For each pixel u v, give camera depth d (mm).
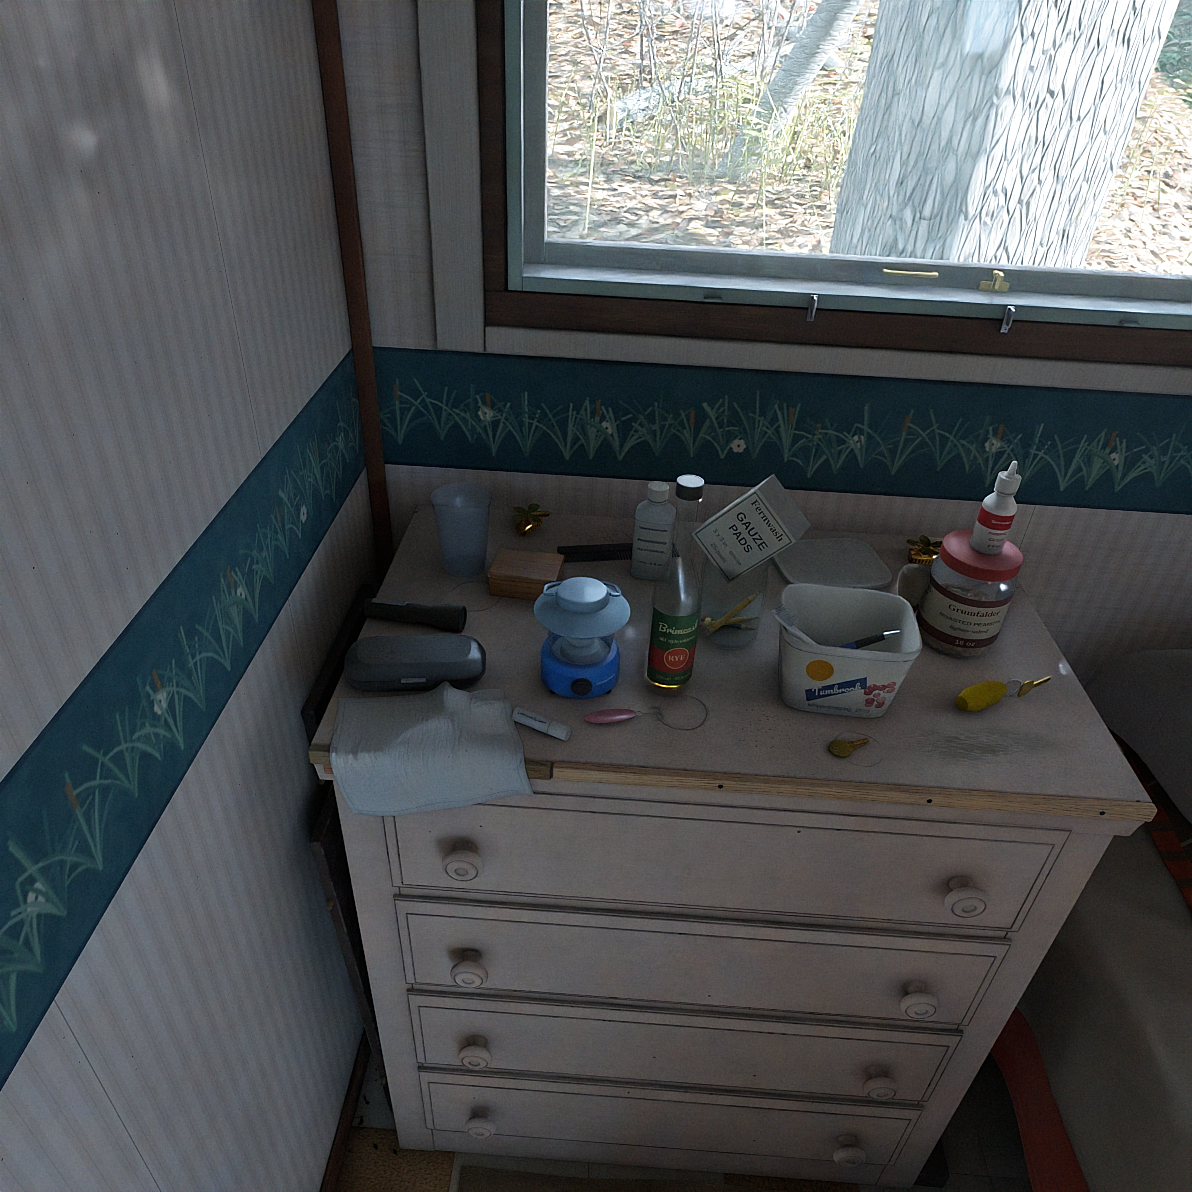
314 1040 1312
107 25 648
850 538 1327
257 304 941
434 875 1050
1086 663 1538
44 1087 656
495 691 1024
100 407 670
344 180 1143
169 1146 865
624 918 1090
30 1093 640
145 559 749
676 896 1048
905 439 1318
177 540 802
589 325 1238
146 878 786
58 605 635
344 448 1269
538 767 934
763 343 1233
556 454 1364
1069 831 958
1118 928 1173
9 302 564
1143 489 1344
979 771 953
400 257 1207
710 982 1146
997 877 997
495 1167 1489
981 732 1003
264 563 1005
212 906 927
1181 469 1322
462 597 1176
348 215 1168
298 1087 1251
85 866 690
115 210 673
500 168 1129
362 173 1148
